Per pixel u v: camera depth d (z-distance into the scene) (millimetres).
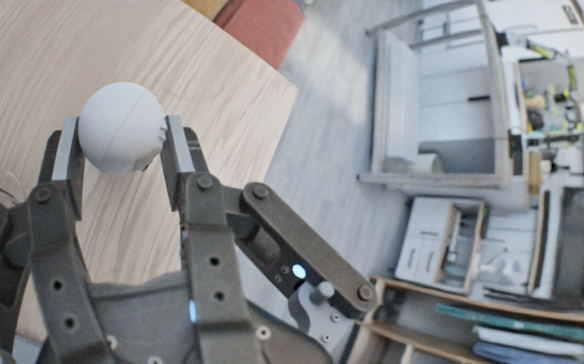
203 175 85
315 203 1327
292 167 1229
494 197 1415
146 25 126
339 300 76
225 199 89
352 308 74
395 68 1489
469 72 1580
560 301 768
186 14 142
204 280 56
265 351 54
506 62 1364
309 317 72
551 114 1451
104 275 116
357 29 1563
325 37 1365
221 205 80
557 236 1181
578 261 924
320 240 87
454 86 1642
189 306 55
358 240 1568
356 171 1538
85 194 111
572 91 899
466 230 1728
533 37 1224
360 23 1589
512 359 808
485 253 1547
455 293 1584
